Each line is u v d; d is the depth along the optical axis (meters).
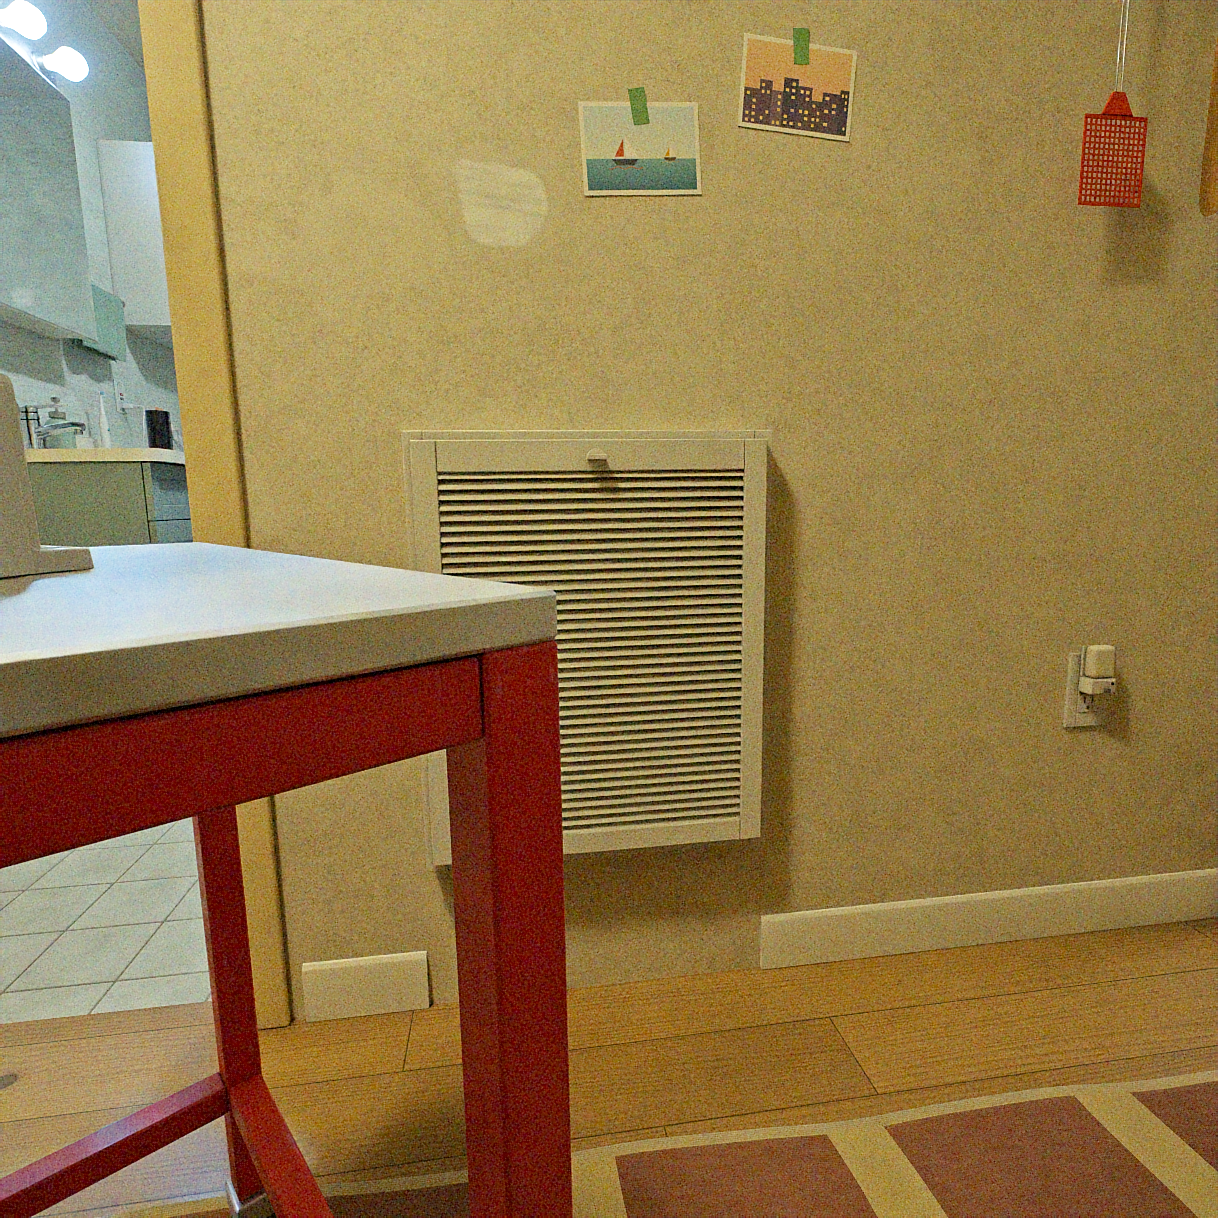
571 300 0.879
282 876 0.929
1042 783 1.081
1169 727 1.100
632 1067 0.871
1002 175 0.936
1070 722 1.066
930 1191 0.702
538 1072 0.233
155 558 0.384
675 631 0.909
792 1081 0.846
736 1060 0.879
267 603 0.197
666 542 0.893
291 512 0.866
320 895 0.941
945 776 1.054
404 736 0.190
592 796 0.924
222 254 0.815
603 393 0.901
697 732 0.934
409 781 0.936
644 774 0.930
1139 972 1.028
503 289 0.865
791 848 1.034
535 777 0.220
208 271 0.804
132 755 0.149
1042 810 1.088
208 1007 0.987
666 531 0.892
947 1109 0.795
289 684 0.168
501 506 0.856
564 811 0.925
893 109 0.903
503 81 0.832
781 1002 0.979
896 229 0.925
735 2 0.857
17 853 0.137
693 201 0.883
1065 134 0.940
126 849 1.451
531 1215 0.237
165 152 0.781
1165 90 0.952
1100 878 1.122
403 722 0.189
